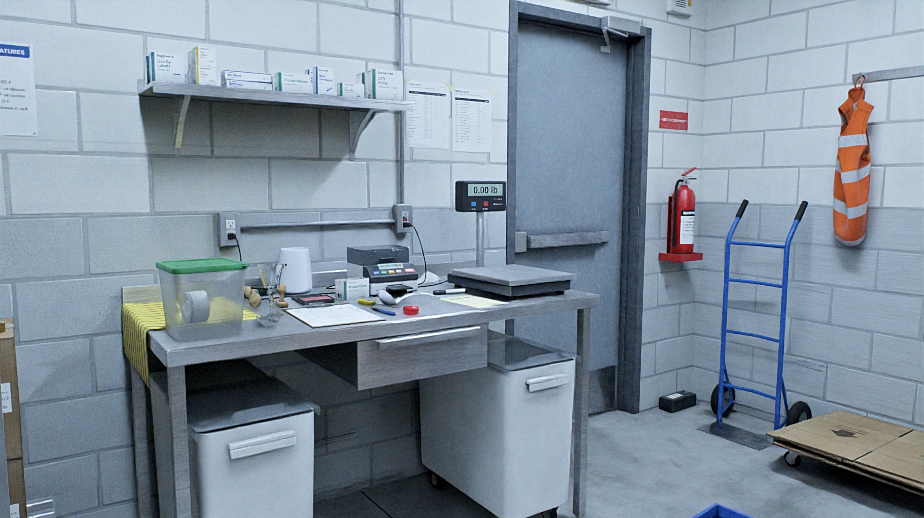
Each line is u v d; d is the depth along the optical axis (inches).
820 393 134.77
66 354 84.83
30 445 83.42
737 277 148.80
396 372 78.59
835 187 126.13
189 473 71.59
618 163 145.41
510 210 123.50
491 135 119.86
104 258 86.30
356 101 92.48
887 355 123.95
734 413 149.57
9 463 65.26
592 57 138.17
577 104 136.95
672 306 153.68
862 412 128.25
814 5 131.31
